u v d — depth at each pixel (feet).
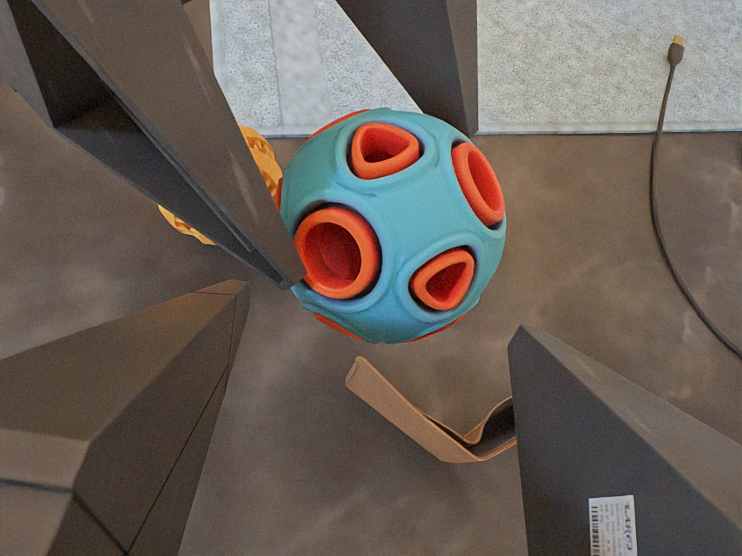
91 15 0.304
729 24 1.578
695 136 1.393
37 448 0.188
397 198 0.458
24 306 0.946
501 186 1.223
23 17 0.323
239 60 1.214
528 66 1.365
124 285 0.991
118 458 0.223
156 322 0.330
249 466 0.912
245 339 0.992
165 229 1.046
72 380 0.236
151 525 0.287
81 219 1.024
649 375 1.108
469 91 0.555
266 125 1.161
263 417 0.946
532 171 1.255
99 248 1.009
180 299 0.388
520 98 1.318
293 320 1.022
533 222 1.201
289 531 0.885
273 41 1.252
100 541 0.220
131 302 0.981
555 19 1.450
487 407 1.023
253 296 1.026
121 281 0.993
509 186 1.227
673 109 1.398
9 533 0.176
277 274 0.499
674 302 1.186
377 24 0.569
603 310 1.147
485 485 0.968
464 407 1.015
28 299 0.952
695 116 1.403
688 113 1.403
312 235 0.502
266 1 1.295
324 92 1.221
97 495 0.206
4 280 0.957
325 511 0.906
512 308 1.111
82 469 0.189
